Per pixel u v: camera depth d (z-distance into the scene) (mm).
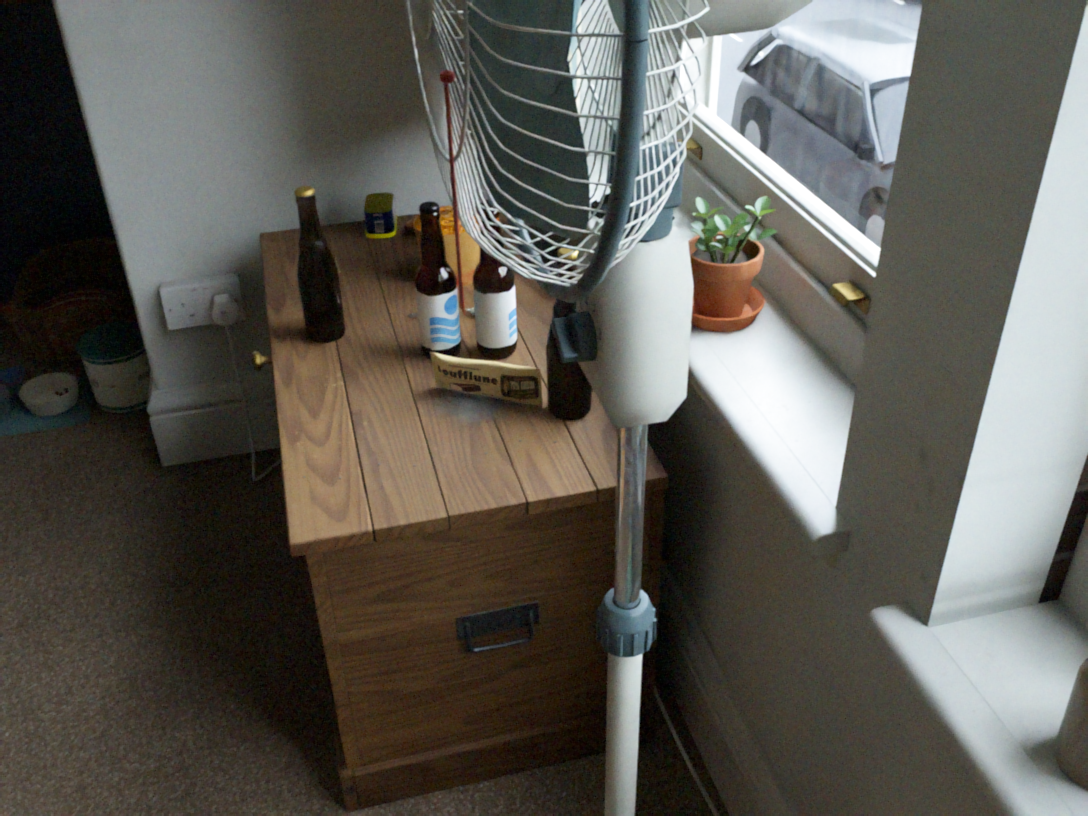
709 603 1488
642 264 712
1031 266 733
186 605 1851
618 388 755
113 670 1730
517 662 1436
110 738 1617
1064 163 693
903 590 956
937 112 794
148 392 2166
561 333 761
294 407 1456
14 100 2566
